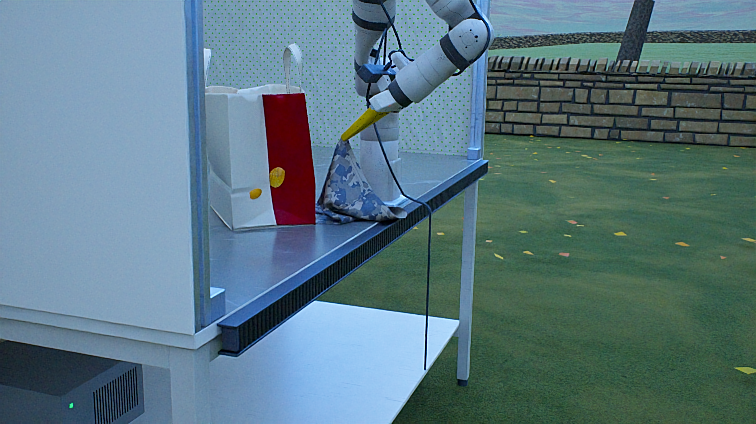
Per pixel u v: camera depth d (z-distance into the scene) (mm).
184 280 944
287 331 2619
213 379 2231
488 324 3396
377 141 1752
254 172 1511
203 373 1009
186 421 1005
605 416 2556
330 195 1585
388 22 1600
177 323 960
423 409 2580
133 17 897
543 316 3513
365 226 1563
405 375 2284
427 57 1483
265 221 1529
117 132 936
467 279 2679
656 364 2993
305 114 1509
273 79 2835
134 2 893
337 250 1384
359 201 1600
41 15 941
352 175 1613
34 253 1017
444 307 3610
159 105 908
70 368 1861
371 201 1605
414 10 2609
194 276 949
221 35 2873
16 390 1754
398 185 1762
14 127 988
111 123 936
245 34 2839
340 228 1541
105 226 969
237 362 2354
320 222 1581
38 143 980
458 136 2641
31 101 971
